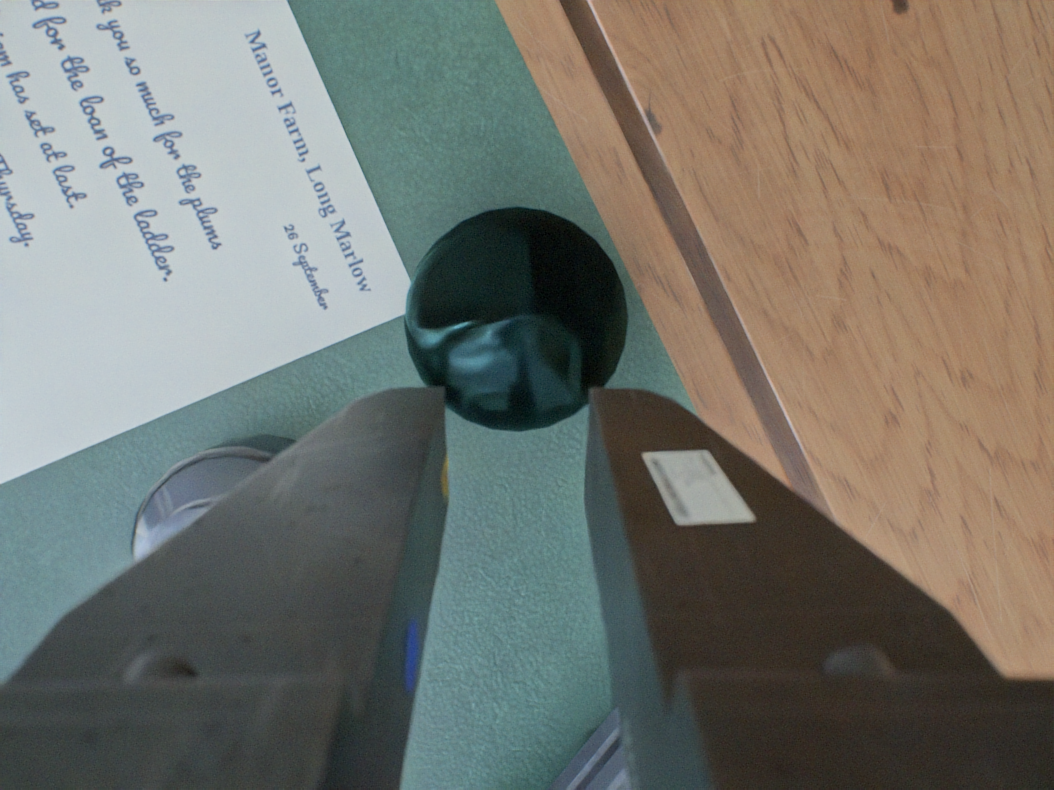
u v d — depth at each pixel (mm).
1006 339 235
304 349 210
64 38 198
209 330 207
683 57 218
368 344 212
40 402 203
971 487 237
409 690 81
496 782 224
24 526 205
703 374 224
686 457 99
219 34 202
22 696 51
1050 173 234
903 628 69
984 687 54
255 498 88
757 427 227
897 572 77
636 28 215
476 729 223
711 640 66
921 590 74
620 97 227
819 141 224
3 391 202
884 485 233
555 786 220
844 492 231
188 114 203
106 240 202
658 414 112
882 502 233
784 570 76
